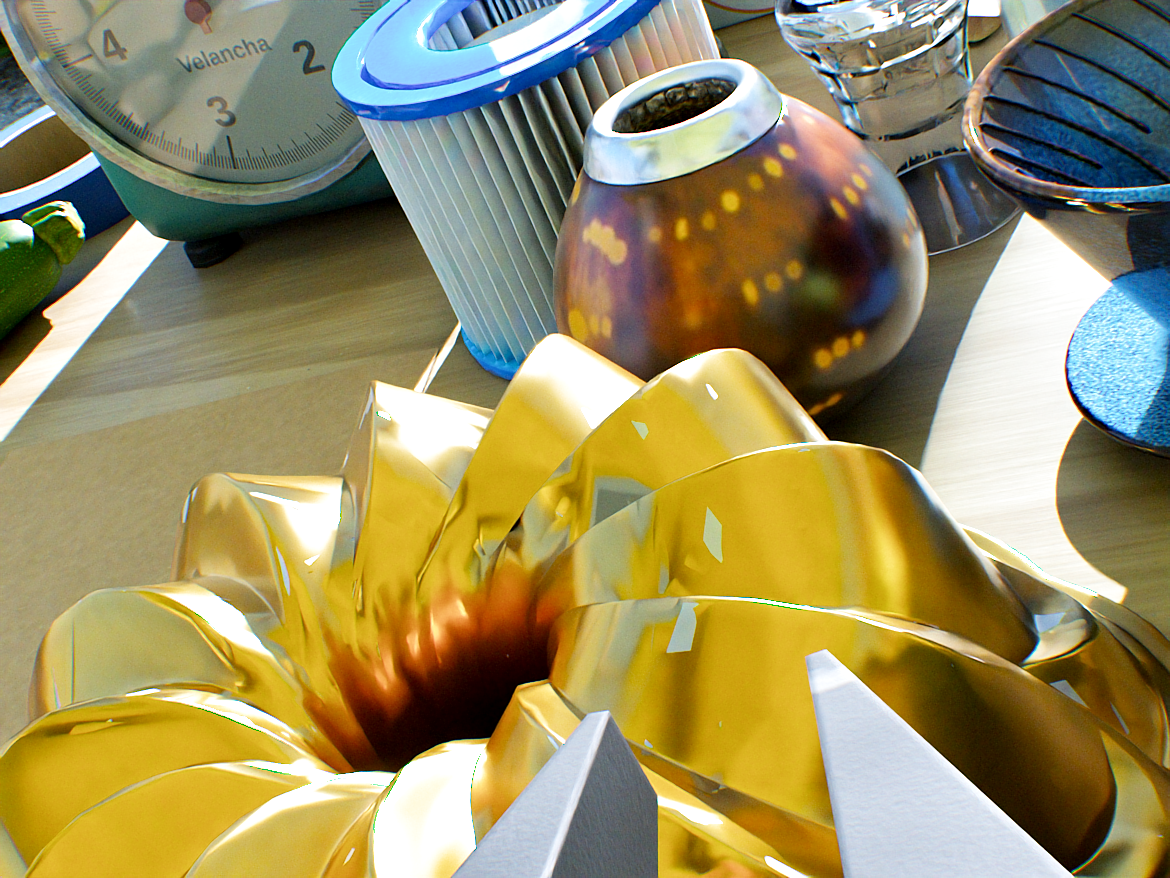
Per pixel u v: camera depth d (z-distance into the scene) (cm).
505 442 34.4
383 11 56.3
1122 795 31.7
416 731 34.9
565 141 51.4
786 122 44.5
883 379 48.8
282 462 57.0
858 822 10.5
